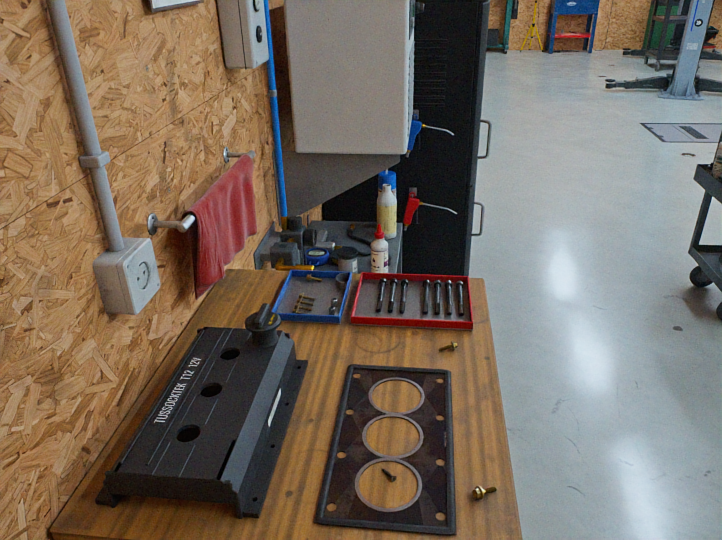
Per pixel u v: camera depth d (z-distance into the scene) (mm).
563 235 3454
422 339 1007
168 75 967
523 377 2299
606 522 1705
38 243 658
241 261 1385
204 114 1127
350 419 833
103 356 801
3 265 605
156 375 934
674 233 3445
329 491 721
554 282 2960
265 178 1563
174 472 674
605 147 5003
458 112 2146
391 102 1488
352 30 1416
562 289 2897
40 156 656
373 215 2384
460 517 685
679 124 5618
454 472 745
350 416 839
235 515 695
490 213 3773
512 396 2201
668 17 7829
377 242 1723
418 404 858
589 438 2002
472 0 1964
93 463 786
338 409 852
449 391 878
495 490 715
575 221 3631
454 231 2376
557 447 1968
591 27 9959
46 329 678
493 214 3757
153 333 947
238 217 1135
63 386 714
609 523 1702
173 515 696
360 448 783
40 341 668
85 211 747
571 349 2455
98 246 779
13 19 607
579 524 1701
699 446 1959
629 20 9841
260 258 1525
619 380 2270
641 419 2078
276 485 733
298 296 1139
